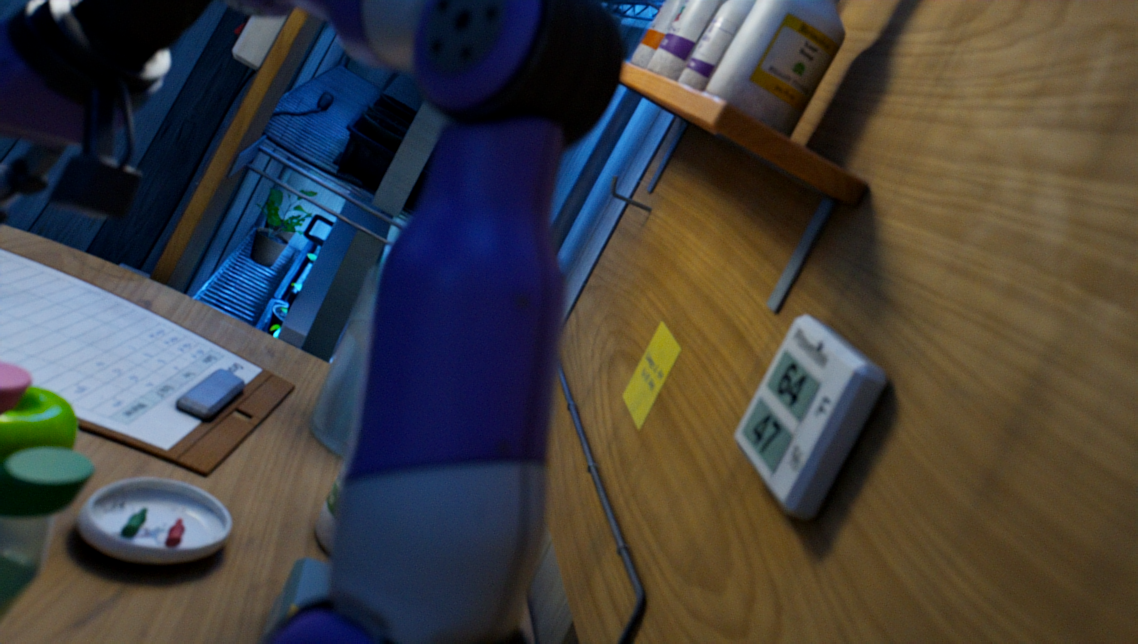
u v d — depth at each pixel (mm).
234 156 880
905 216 582
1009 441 412
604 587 633
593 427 809
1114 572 332
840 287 597
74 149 2172
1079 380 401
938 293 513
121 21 385
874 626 408
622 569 626
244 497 606
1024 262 472
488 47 302
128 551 482
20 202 2120
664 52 896
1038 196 492
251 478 633
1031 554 366
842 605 432
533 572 286
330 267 1364
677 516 604
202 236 924
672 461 652
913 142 623
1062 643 329
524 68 305
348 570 248
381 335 274
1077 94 513
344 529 253
